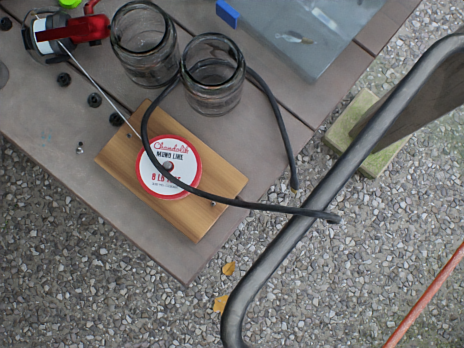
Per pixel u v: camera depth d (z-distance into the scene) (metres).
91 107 0.724
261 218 1.568
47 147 0.718
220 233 0.708
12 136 0.719
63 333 1.527
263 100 0.728
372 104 1.547
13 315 1.531
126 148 0.700
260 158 0.719
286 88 0.730
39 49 0.699
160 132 0.703
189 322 1.534
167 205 0.693
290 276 1.551
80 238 1.557
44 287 1.538
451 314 1.544
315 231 1.566
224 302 1.539
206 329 1.532
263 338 1.531
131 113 0.753
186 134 0.703
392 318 1.541
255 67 0.733
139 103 0.726
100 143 0.719
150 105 0.696
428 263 1.559
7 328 1.524
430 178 1.586
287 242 0.573
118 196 0.712
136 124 0.704
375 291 1.549
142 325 1.532
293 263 1.555
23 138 0.719
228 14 0.691
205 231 0.690
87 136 0.720
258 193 0.714
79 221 1.562
